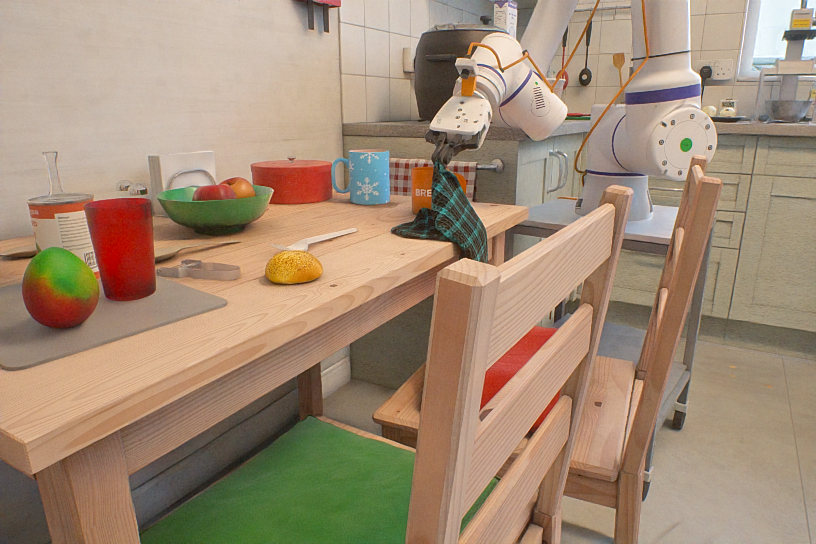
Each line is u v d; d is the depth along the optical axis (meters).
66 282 0.539
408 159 1.675
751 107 2.496
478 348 0.308
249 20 1.428
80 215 0.696
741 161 2.089
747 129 2.014
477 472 0.394
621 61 2.648
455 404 0.312
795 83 2.256
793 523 1.337
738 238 2.151
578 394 0.672
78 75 1.078
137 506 1.320
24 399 0.442
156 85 1.227
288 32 1.555
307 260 0.735
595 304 0.634
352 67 1.816
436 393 0.317
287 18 1.544
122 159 1.183
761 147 2.039
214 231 1.016
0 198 0.990
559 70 2.865
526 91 1.155
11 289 0.701
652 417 0.783
